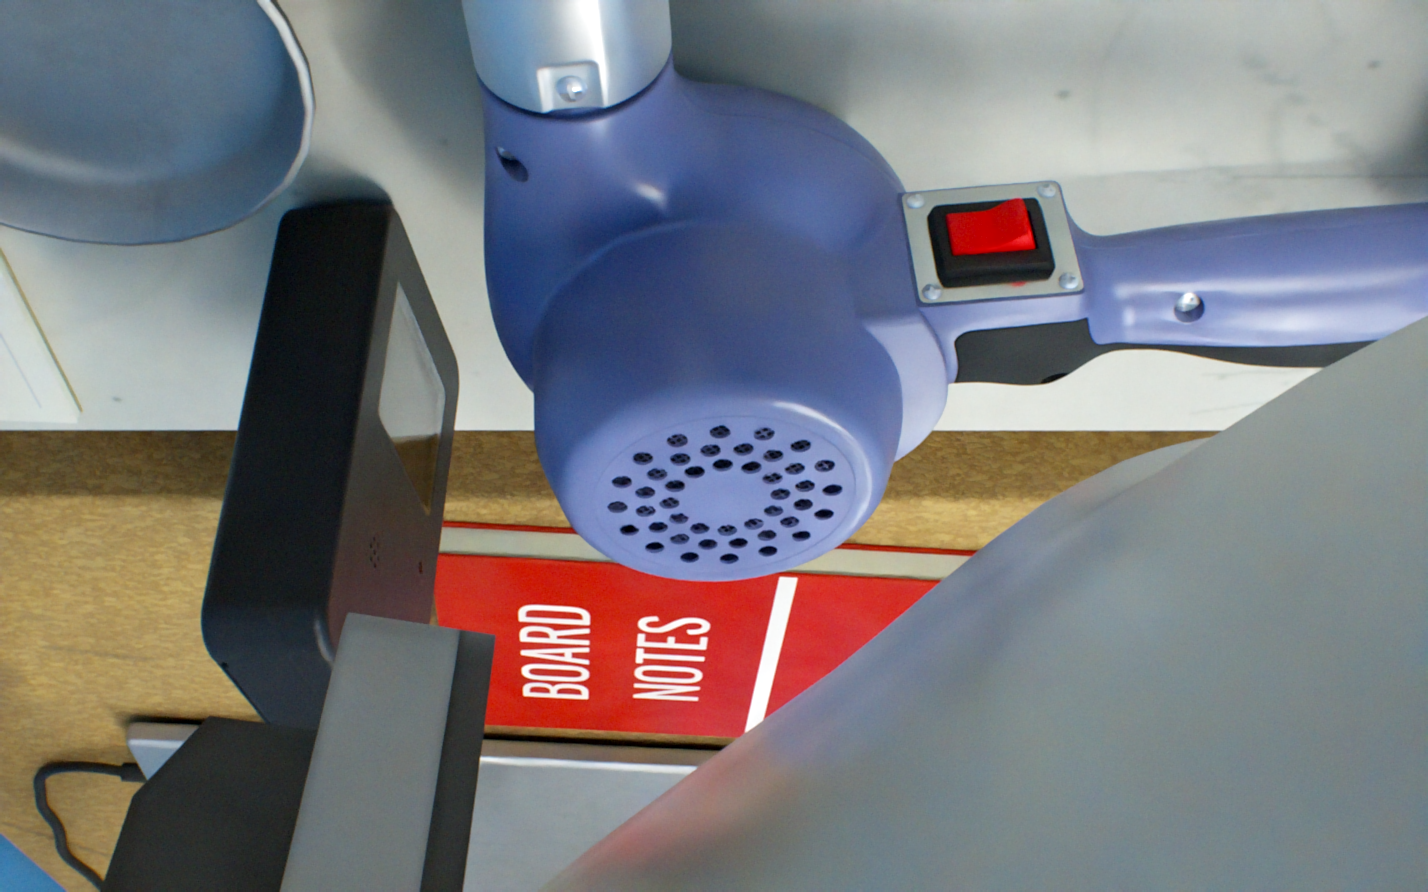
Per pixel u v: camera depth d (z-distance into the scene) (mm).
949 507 479
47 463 494
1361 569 53
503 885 738
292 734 73
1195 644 56
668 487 340
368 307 364
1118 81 349
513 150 299
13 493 490
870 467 313
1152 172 372
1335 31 335
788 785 80
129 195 365
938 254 316
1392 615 50
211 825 68
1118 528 71
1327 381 72
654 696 566
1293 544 57
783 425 301
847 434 305
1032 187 326
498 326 341
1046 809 54
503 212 314
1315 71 345
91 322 429
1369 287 321
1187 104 354
